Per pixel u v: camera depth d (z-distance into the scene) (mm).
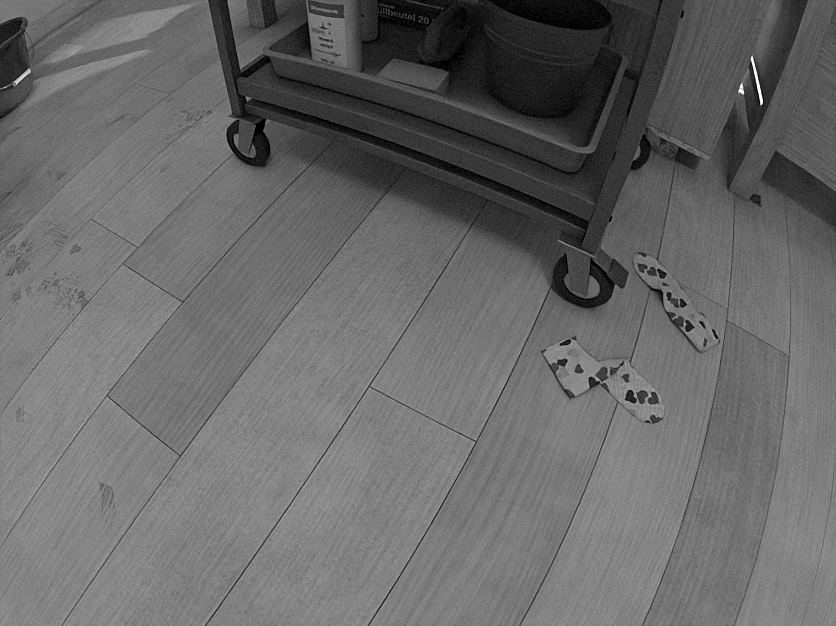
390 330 764
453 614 536
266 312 787
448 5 862
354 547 590
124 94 1185
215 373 729
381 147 760
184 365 737
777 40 849
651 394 684
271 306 793
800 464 589
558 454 647
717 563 529
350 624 533
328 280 817
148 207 928
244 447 666
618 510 595
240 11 1433
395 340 754
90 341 762
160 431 677
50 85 1286
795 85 661
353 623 534
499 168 658
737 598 491
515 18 590
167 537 591
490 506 613
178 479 638
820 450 595
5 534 568
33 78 1341
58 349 753
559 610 527
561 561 564
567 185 647
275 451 663
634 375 704
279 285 814
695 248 845
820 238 867
